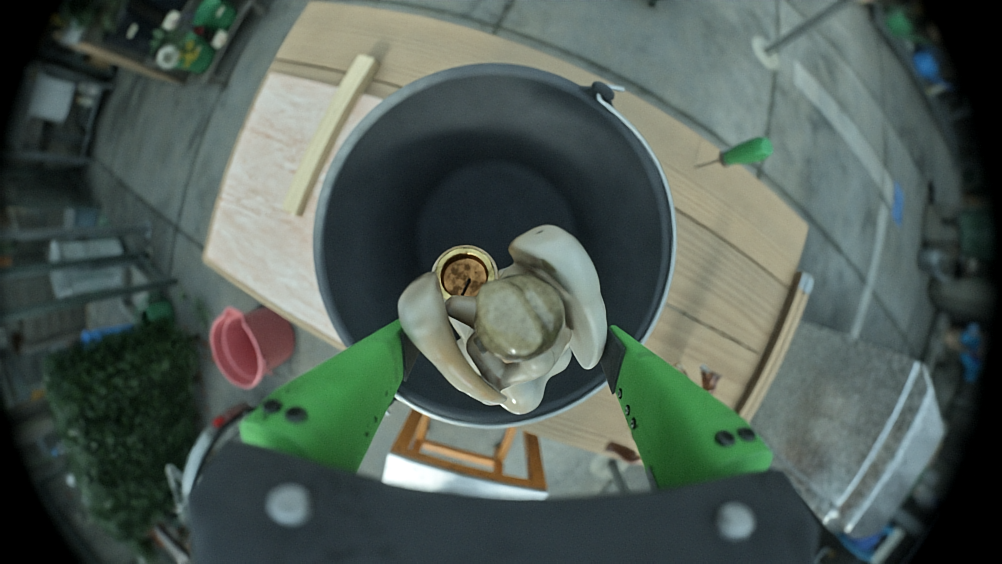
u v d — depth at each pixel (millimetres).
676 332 517
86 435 471
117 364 733
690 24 1110
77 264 753
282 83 486
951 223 806
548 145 364
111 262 1013
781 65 1094
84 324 1476
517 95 265
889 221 1137
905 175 1072
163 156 1269
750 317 509
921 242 1117
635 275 287
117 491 589
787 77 1100
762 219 487
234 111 1232
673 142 481
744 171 479
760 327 510
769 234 489
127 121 1245
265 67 1202
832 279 1217
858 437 510
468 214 497
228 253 527
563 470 1375
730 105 1154
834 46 1017
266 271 527
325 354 1347
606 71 1170
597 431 542
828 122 1109
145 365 861
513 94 265
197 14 847
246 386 1064
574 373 282
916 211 1093
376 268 354
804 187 1173
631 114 479
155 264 1348
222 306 1349
